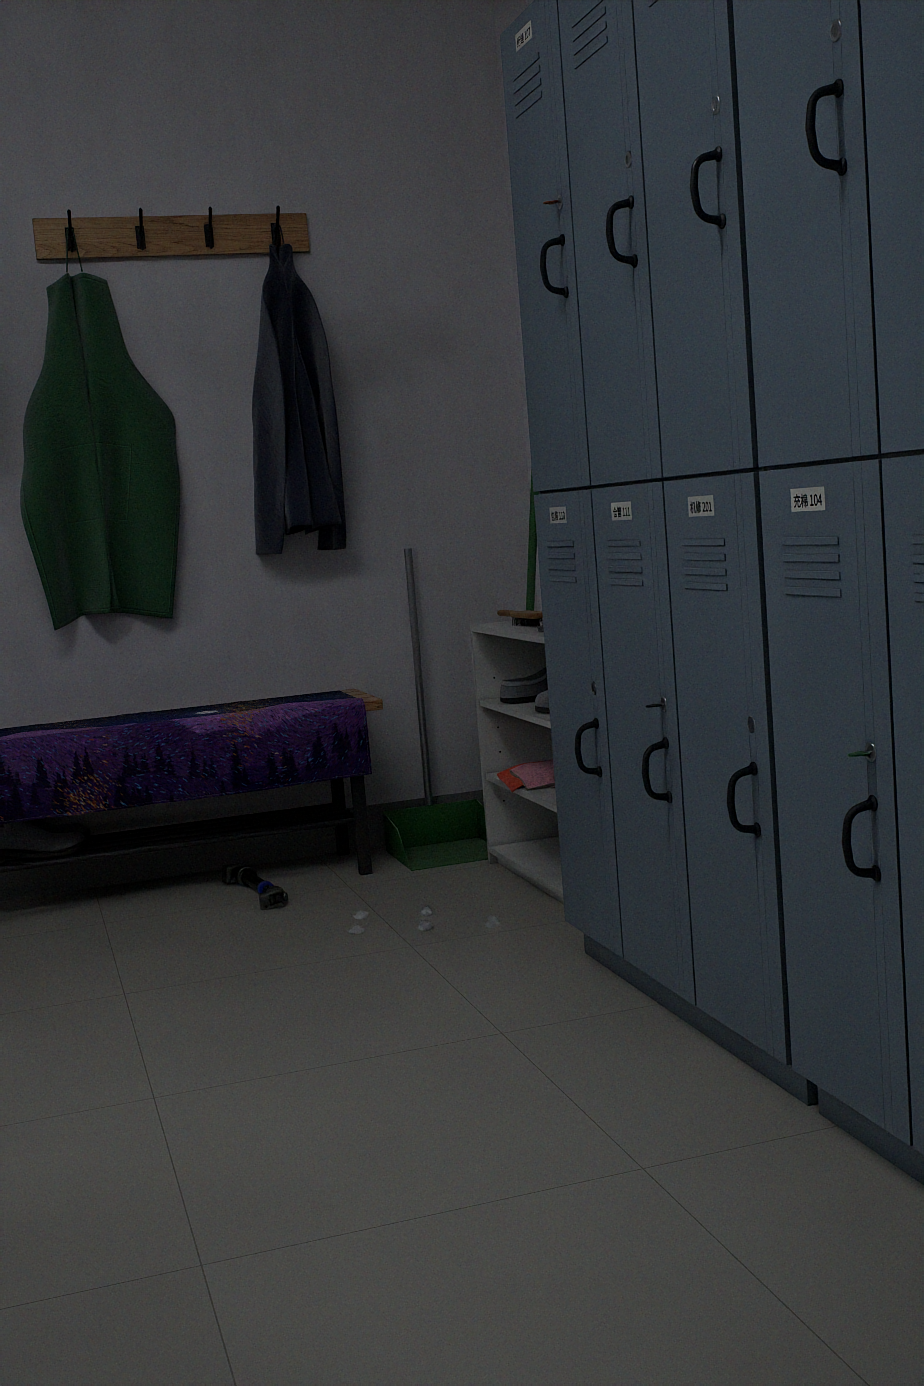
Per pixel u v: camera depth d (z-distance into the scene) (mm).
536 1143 2146
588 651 2737
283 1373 1614
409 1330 1679
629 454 2465
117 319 3823
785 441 1979
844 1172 1979
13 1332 1744
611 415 2517
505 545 4211
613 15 2337
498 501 4193
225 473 3964
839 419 1848
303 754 3756
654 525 2402
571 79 2521
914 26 1620
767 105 1928
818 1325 1624
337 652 4097
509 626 3652
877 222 1726
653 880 2567
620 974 2860
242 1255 1885
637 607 2503
